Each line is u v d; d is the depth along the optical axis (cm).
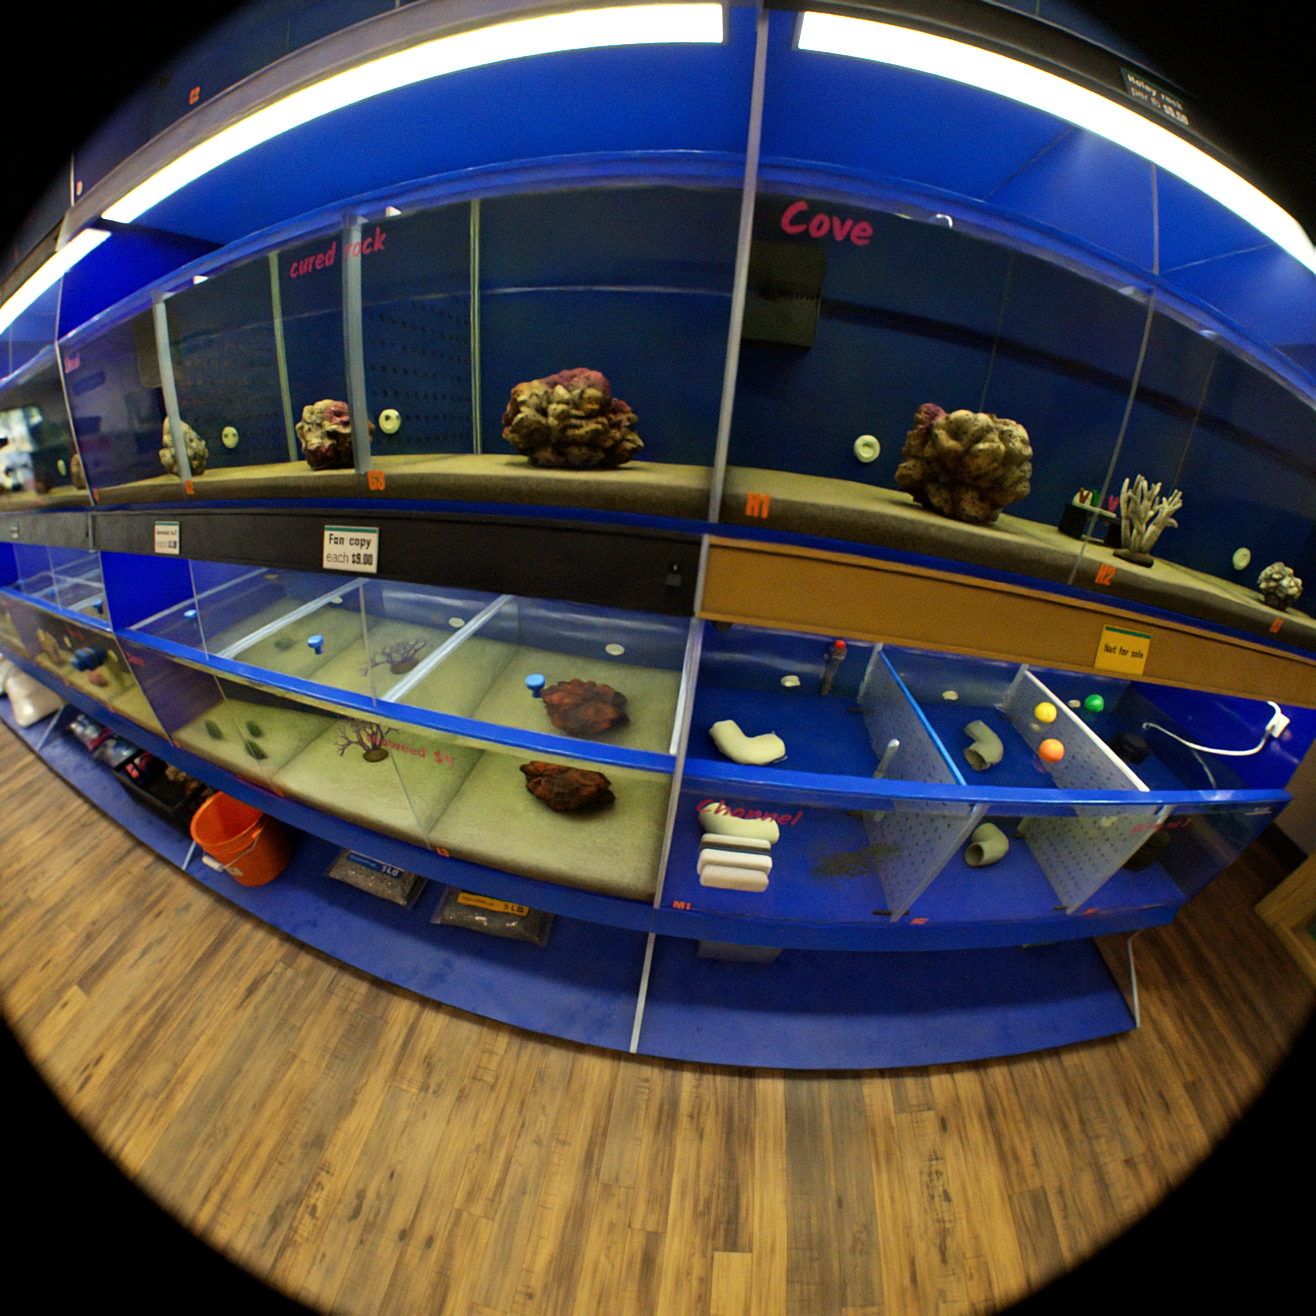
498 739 47.1
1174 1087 38.2
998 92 22.5
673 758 47.1
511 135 43.3
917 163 40.1
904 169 42.4
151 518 45.9
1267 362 20.2
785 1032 63.3
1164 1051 45.4
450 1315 21.5
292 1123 38.9
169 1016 44.8
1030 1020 58.3
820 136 39.8
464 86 31.7
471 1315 22.1
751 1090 56.6
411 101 32.6
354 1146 39.2
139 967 49.5
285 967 62.7
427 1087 51.1
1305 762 78.2
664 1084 57.5
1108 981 61.1
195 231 47.3
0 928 37.6
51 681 80.8
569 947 77.2
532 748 46.9
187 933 60.4
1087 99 18.2
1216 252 27.8
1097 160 25.8
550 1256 31.3
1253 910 66.8
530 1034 63.4
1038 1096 47.0
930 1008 64.8
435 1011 63.8
